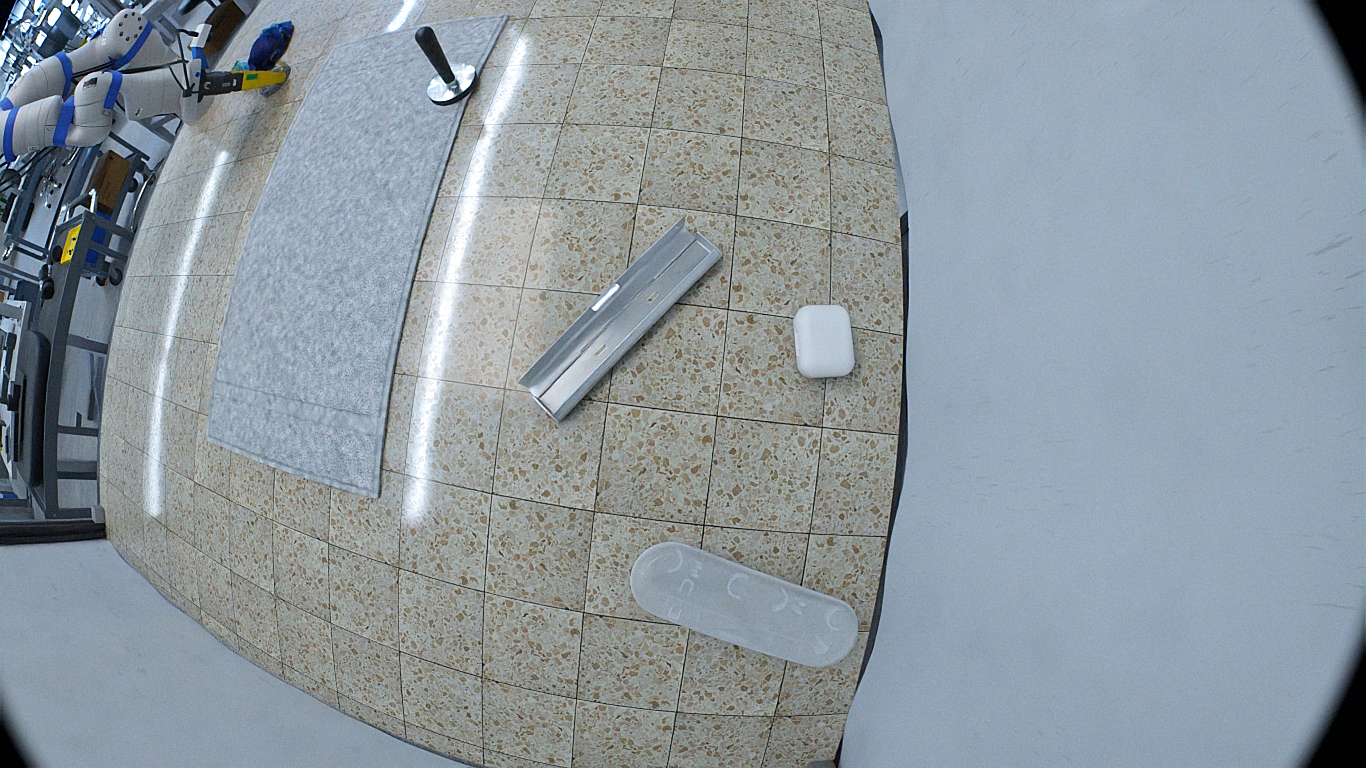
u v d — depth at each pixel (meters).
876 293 0.425
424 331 0.421
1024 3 0.190
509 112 0.456
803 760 0.359
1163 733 0.067
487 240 0.433
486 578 0.389
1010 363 0.256
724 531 0.395
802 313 0.393
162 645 0.273
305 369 0.412
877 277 0.427
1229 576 0.069
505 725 0.366
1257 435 0.070
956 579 0.274
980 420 0.290
